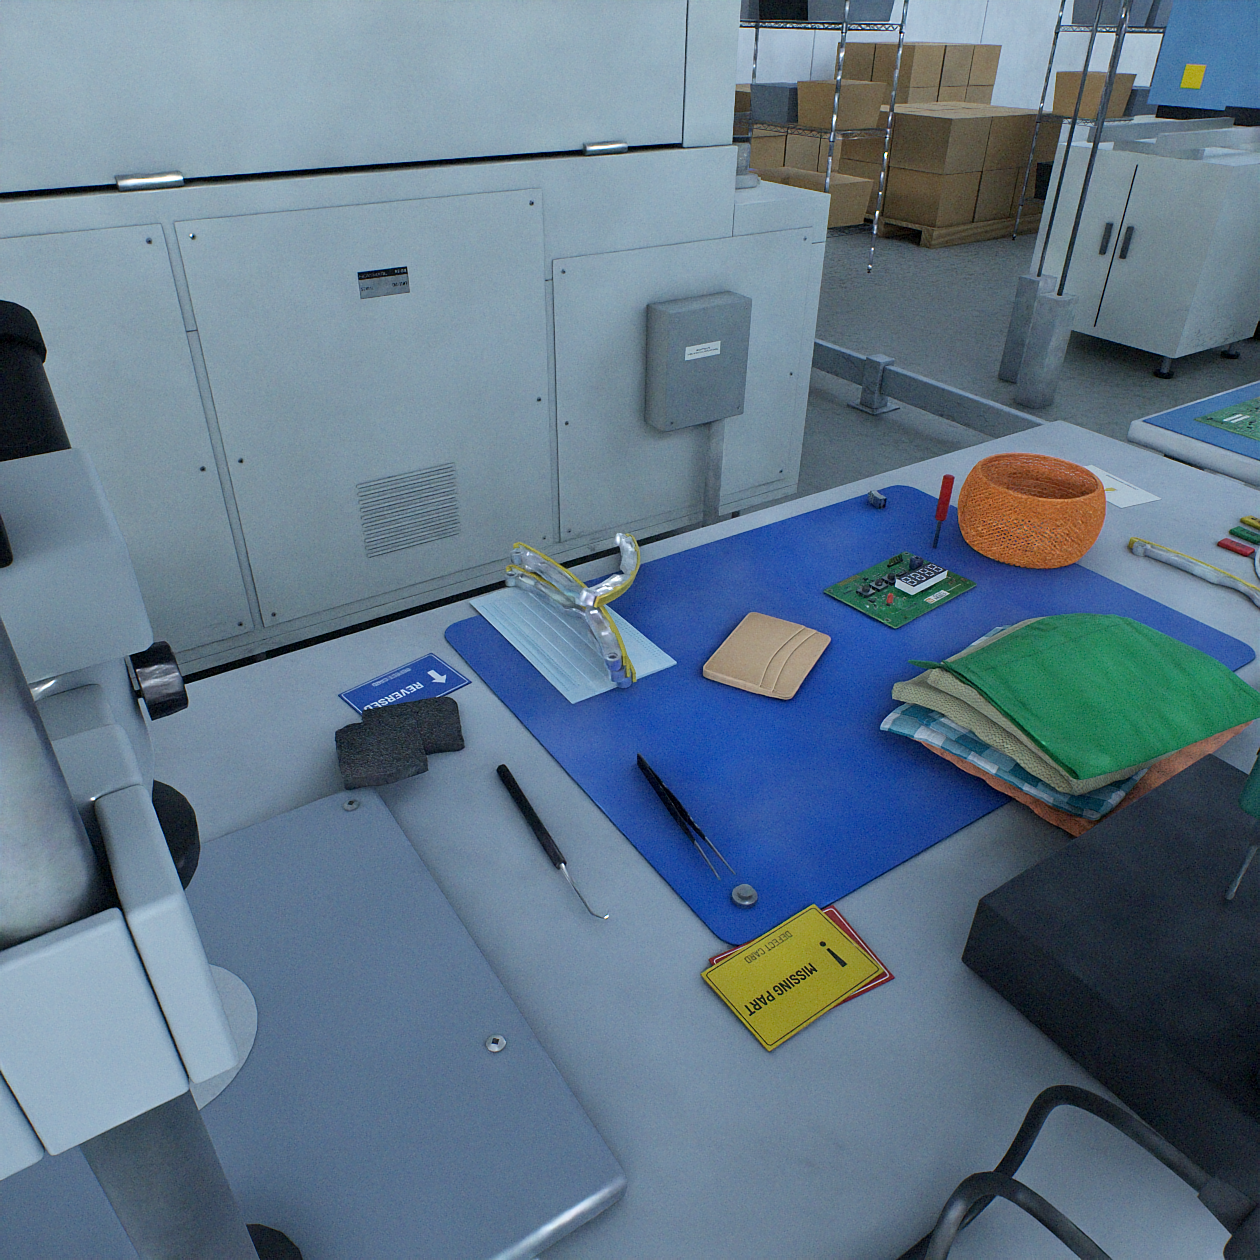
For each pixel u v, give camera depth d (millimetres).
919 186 6477
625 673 730
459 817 628
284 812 631
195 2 1500
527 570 864
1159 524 998
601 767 668
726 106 2096
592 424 2259
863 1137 452
